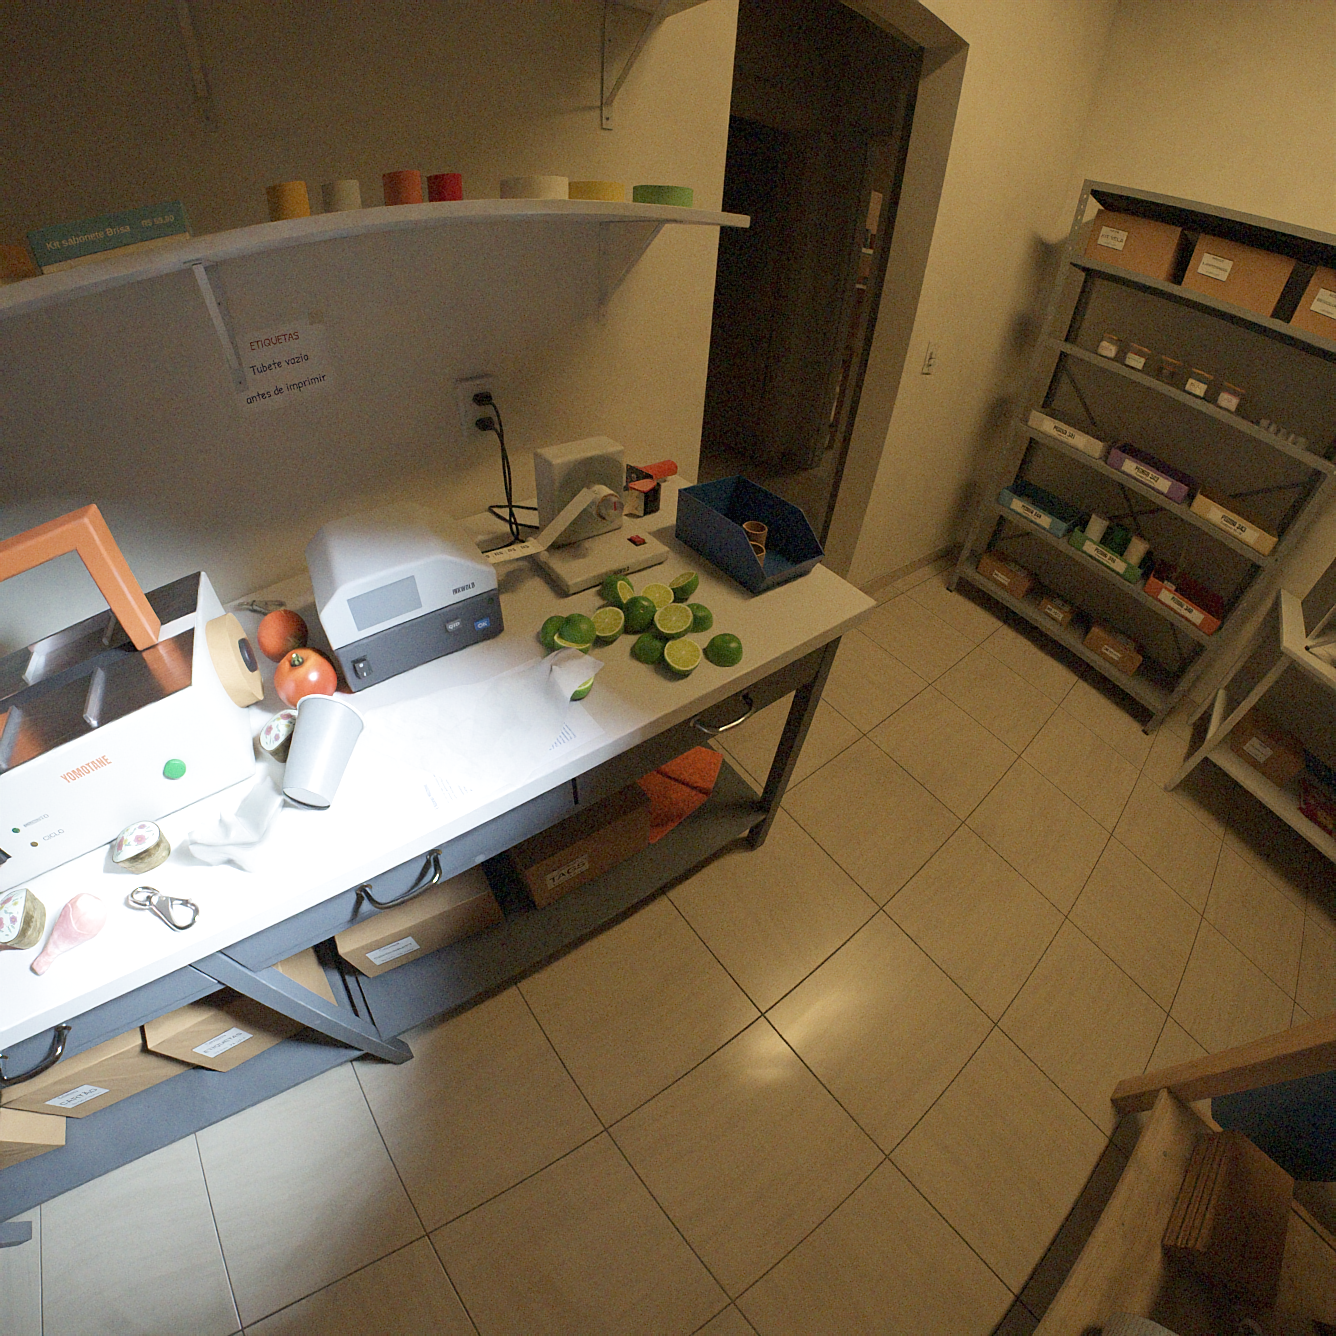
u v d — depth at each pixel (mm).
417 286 726
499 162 660
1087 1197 752
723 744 1747
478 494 1042
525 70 575
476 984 981
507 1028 1082
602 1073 1026
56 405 478
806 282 2716
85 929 366
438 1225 748
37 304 339
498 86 574
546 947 1056
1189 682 1626
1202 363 1411
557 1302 667
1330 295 845
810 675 989
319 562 638
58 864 420
